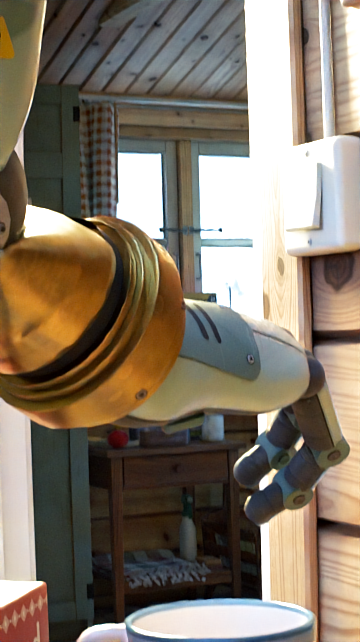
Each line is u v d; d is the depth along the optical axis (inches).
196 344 16.41
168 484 170.95
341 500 38.13
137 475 168.92
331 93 37.70
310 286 39.27
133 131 187.83
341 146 36.16
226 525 182.56
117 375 14.81
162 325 15.02
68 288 14.14
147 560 180.62
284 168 38.67
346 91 37.24
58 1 158.80
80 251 14.27
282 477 19.86
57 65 175.10
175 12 166.03
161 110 189.09
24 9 12.69
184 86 187.38
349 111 37.14
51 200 162.84
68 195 163.48
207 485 192.28
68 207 163.47
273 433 19.93
